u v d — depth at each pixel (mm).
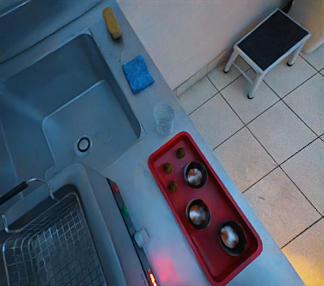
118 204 410
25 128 716
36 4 621
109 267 277
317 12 1348
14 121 680
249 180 1328
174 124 540
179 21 1040
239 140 1416
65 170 329
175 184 475
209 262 431
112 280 272
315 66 1509
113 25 631
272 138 1392
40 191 324
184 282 429
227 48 1530
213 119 1490
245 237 413
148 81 581
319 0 1309
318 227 1213
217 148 1418
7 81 670
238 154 1387
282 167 1329
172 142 497
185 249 446
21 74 677
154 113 559
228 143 1419
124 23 674
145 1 850
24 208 320
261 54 1328
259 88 1515
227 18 1269
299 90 1471
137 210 484
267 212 1261
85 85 835
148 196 490
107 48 652
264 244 432
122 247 314
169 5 935
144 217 477
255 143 1396
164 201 482
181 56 1256
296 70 1519
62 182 326
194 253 415
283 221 1239
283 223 1236
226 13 1229
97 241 290
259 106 1473
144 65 599
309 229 1214
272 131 1406
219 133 1451
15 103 719
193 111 1534
